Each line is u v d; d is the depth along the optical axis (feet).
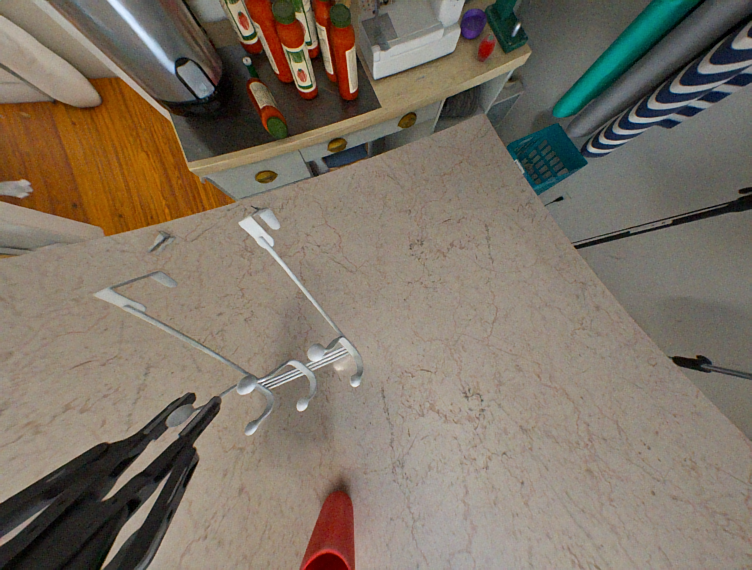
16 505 0.537
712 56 1.650
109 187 5.036
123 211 4.917
